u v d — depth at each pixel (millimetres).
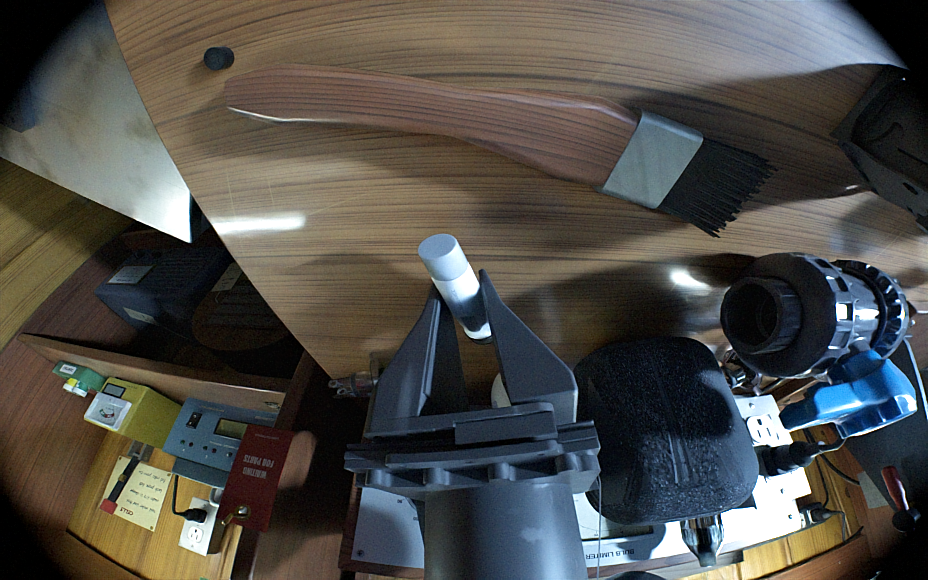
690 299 161
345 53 72
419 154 102
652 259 138
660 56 67
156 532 361
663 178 90
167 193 159
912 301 140
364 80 71
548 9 60
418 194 116
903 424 139
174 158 96
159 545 344
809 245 119
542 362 97
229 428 321
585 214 120
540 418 83
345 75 69
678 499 108
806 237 115
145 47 56
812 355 89
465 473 88
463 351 217
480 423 87
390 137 97
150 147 130
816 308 88
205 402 345
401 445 92
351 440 376
